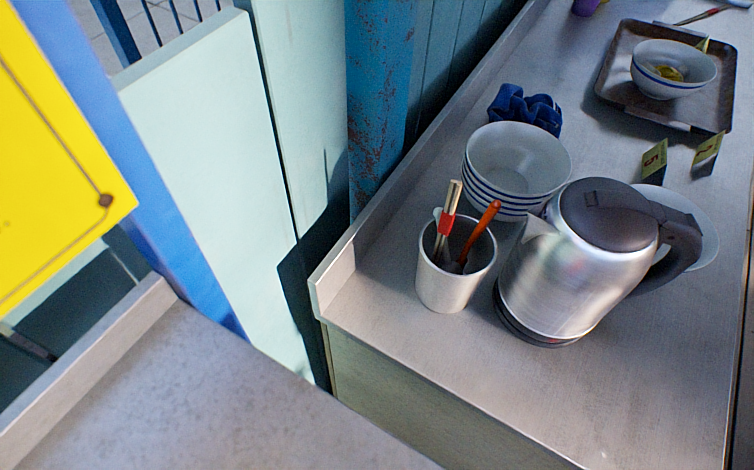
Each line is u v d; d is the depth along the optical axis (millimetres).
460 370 559
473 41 902
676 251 476
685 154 808
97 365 261
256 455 246
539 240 469
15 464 239
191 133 330
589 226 426
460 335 587
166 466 242
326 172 563
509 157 712
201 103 325
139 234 234
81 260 293
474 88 811
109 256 312
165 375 271
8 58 138
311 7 389
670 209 444
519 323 562
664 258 514
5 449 228
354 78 514
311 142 495
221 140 362
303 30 394
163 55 290
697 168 787
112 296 332
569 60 981
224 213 410
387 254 661
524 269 504
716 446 513
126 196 202
